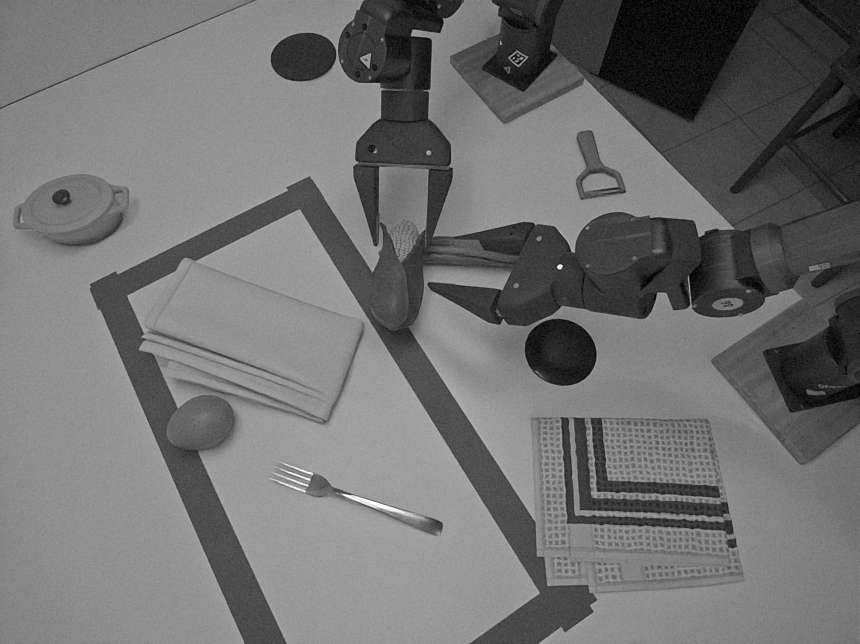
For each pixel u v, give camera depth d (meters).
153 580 0.615
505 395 0.690
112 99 0.894
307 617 0.598
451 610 0.598
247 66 0.916
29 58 0.858
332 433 0.676
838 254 0.415
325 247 0.778
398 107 0.621
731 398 0.683
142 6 0.888
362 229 0.788
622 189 0.798
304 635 0.591
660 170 0.819
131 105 0.888
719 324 0.722
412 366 0.707
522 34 0.795
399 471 0.657
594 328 0.723
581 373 0.693
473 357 0.711
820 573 0.605
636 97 1.832
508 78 0.868
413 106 0.622
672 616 0.592
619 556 0.607
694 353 0.707
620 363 0.704
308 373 0.667
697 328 0.720
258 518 0.639
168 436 0.643
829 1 1.999
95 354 0.722
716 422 0.672
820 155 1.728
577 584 0.603
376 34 0.544
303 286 0.755
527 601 0.600
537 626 0.590
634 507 0.627
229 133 0.861
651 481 0.638
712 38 1.525
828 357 0.595
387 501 0.644
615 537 0.615
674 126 1.782
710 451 0.646
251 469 0.661
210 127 0.867
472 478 0.652
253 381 0.664
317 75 0.898
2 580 0.617
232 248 0.780
